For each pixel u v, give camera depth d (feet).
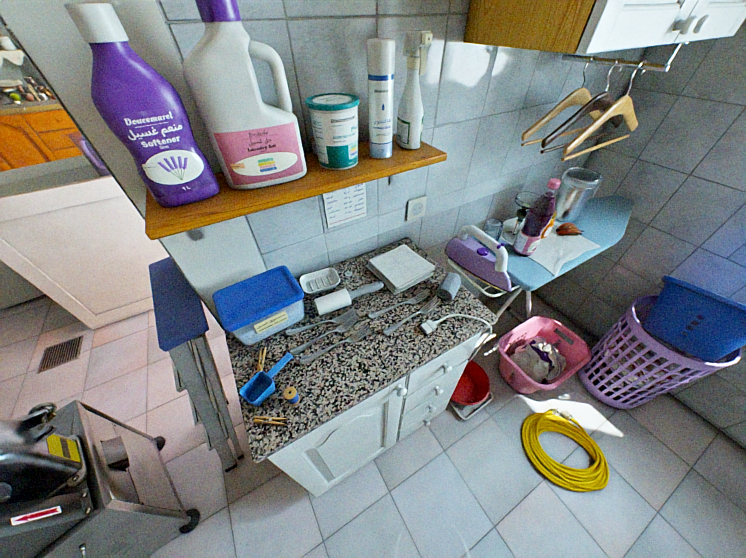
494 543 3.591
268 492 3.996
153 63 1.538
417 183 3.096
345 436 2.711
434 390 3.346
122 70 1.232
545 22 1.803
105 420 3.510
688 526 3.685
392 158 2.158
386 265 3.038
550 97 3.326
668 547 3.546
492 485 4.024
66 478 2.649
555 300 6.266
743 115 3.214
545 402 4.854
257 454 1.841
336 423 2.353
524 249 3.271
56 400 4.978
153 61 1.534
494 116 3.061
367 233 3.180
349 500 3.921
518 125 3.345
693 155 3.663
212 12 1.274
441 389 3.240
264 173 1.764
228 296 2.363
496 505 3.863
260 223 2.442
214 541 3.635
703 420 4.616
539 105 3.322
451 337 2.473
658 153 3.944
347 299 2.640
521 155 3.740
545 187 4.611
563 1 1.687
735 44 3.091
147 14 1.424
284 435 1.921
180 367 2.471
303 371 2.258
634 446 4.358
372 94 1.868
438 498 3.925
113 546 2.854
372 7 1.888
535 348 5.004
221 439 3.529
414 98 2.048
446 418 4.685
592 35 1.635
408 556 3.515
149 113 1.345
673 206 4.010
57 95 1.438
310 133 2.189
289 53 1.815
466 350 2.981
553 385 4.272
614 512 3.796
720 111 3.345
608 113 2.640
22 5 1.234
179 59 1.581
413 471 4.157
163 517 3.238
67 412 3.156
